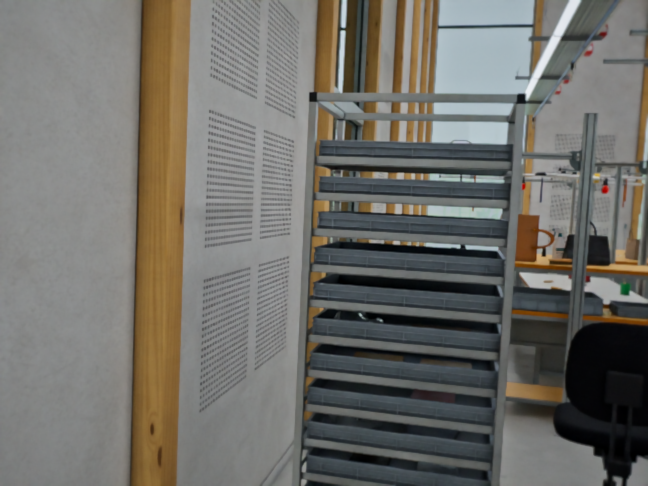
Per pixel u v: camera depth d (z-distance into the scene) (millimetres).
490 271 1906
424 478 1983
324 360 2044
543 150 12452
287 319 3336
